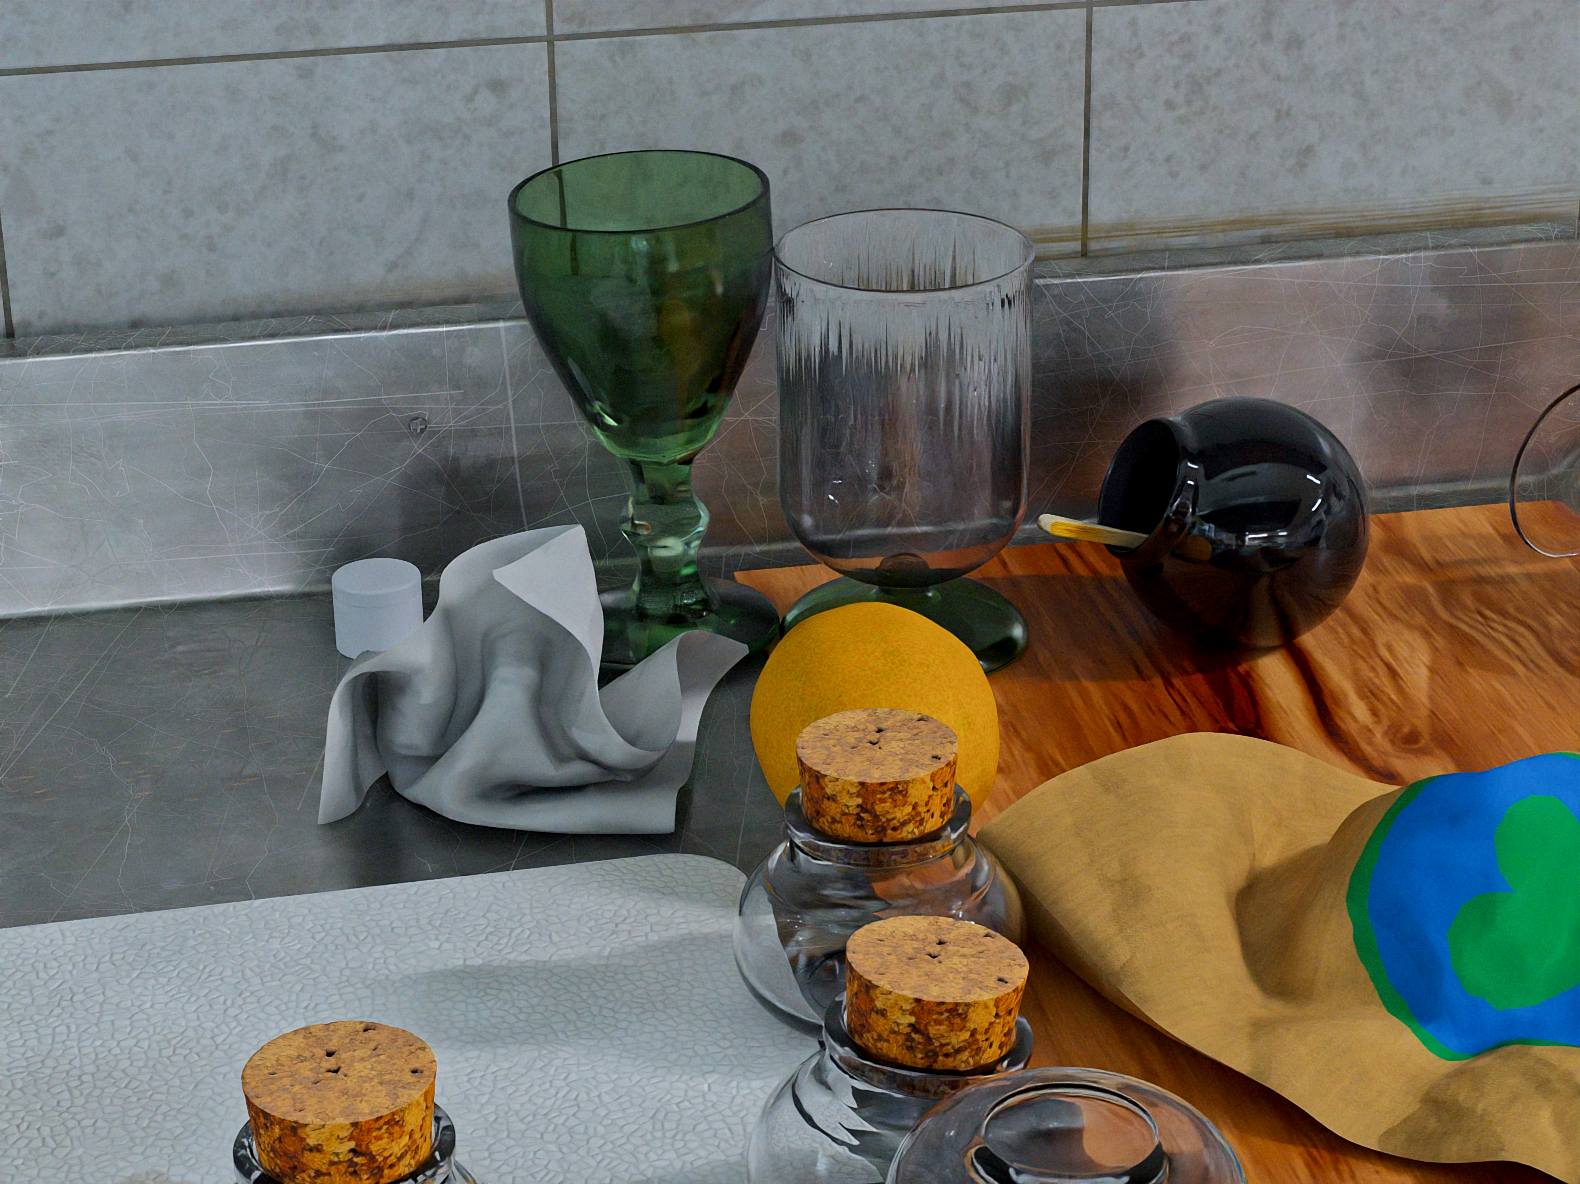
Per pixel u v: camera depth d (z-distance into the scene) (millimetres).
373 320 1248
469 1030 991
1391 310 1315
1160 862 1000
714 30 1264
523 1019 996
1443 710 1170
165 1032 992
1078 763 1137
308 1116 800
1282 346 1312
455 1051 981
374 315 1253
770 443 1288
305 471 1258
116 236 1251
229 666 1220
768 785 1132
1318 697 1180
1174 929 983
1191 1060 971
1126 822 1013
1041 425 1306
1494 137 1338
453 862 1087
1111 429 1312
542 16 1249
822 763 959
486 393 1259
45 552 1251
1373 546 1296
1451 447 1343
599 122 1268
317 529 1268
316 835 1105
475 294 1286
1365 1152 928
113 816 1118
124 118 1235
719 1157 930
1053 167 1309
